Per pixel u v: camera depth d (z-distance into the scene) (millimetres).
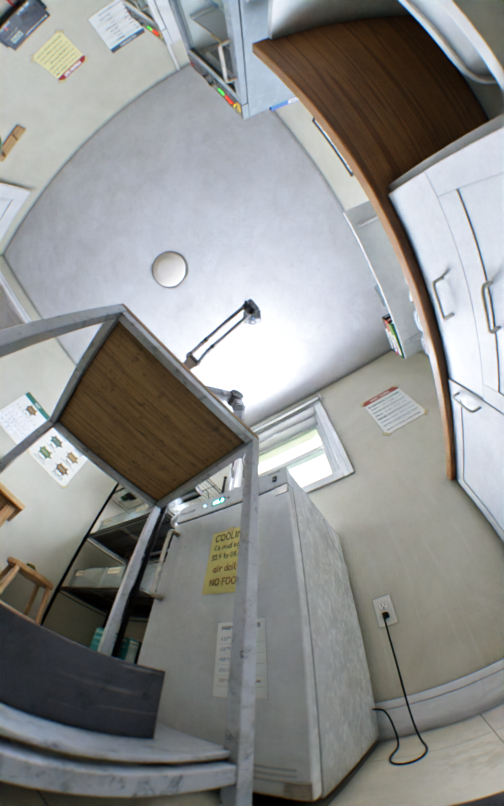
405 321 1385
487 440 496
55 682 101
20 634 113
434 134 279
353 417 1610
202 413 692
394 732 235
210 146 1234
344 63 208
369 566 786
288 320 1918
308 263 1689
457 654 342
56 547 1193
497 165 125
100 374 638
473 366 450
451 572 566
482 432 511
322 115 304
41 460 1412
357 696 307
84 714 91
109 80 627
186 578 581
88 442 768
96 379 646
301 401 2241
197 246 1644
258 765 125
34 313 1806
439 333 540
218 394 1167
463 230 264
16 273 1629
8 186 859
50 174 1154
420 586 602
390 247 1169
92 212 1446
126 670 165
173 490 861
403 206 368
